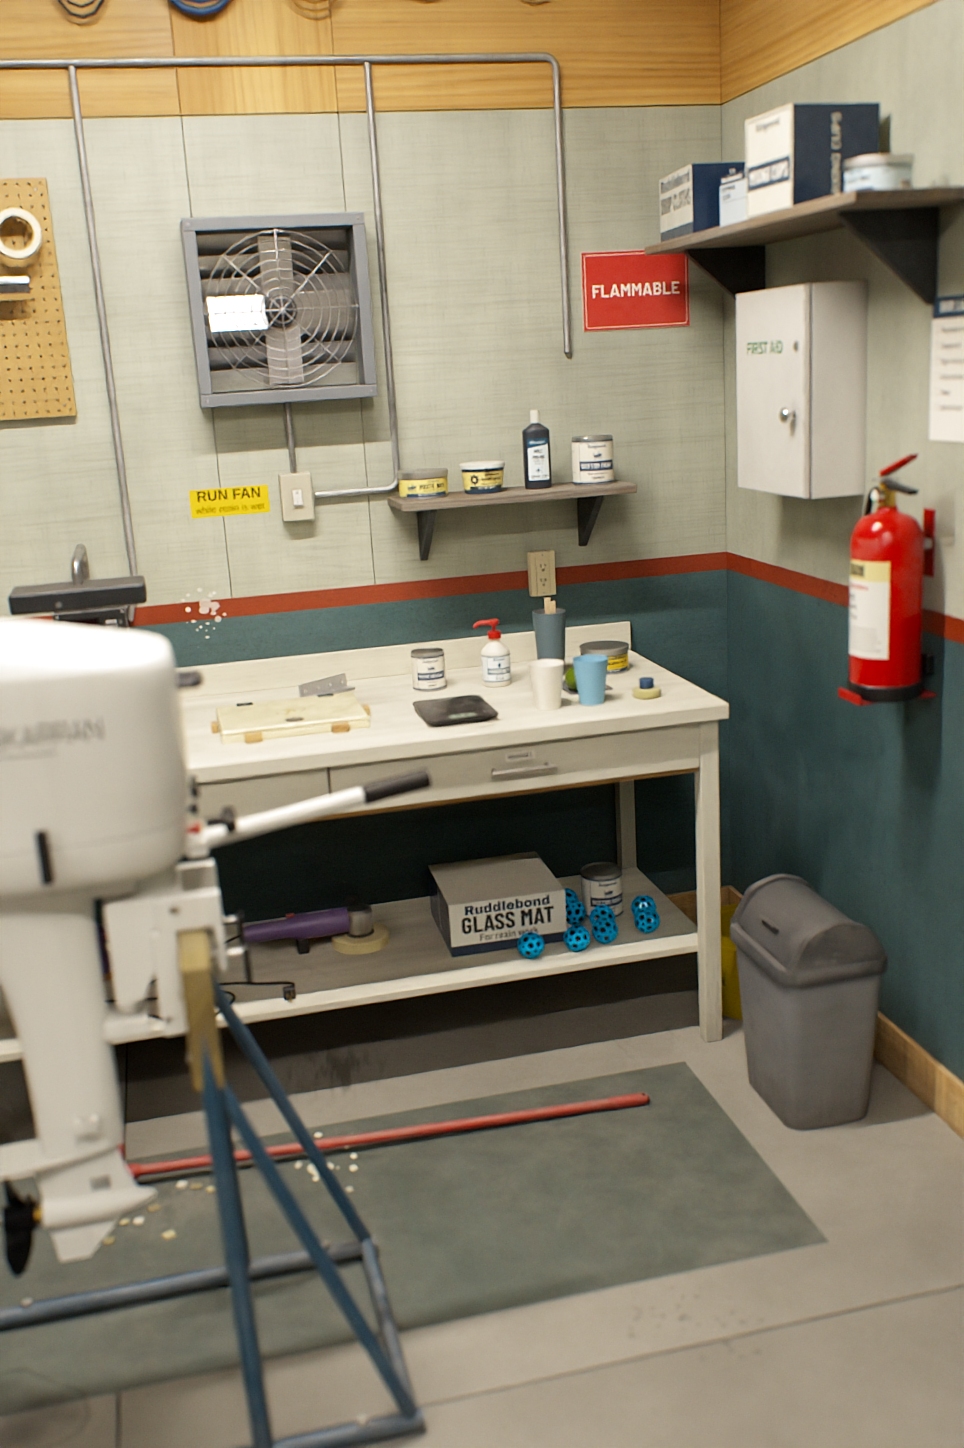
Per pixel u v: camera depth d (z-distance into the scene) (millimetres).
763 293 3133
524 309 3588
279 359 3379
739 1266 2602
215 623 3594
